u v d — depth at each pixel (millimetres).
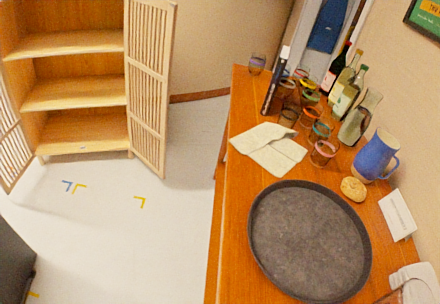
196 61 2141
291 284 470
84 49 1125
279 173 704
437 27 570
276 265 497
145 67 1089
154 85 1121
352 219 622
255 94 1020
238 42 2230
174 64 2064
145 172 1698
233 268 482
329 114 1036
